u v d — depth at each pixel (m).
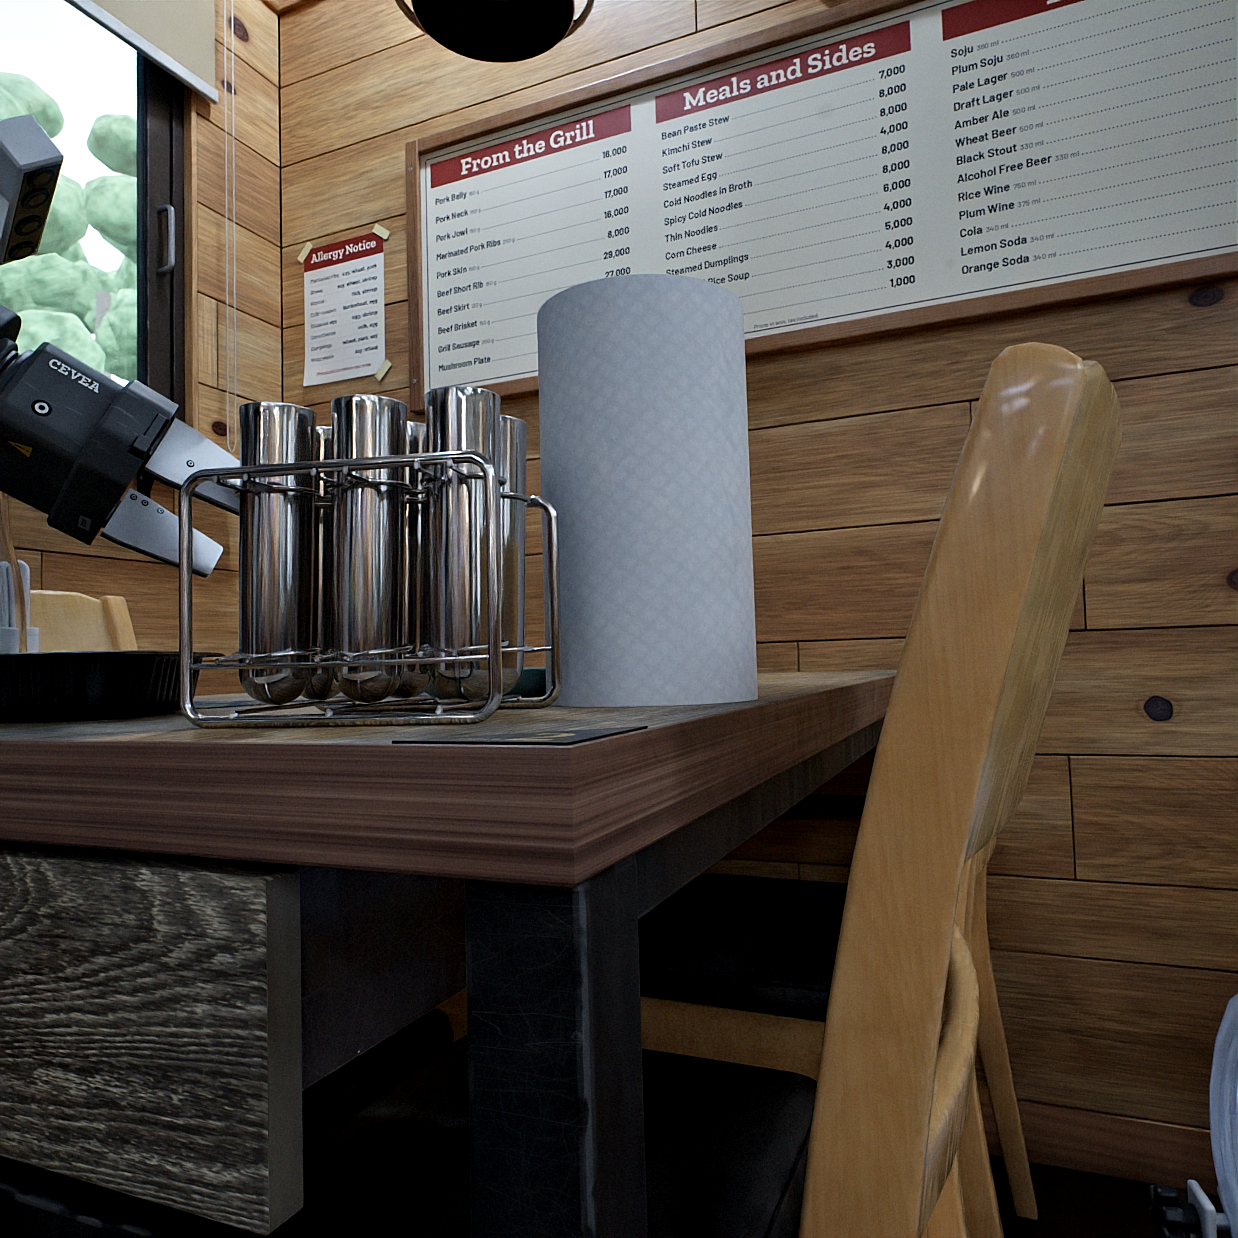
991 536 0.280
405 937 0.390
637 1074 0.293
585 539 0.476
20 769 0.346
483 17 1.049
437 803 0.268
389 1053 0.766
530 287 1.661
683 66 1.540
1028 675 0.329
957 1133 0.393
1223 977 1.205
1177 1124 1.221
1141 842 1.248
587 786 0.260
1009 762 0.338
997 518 0.280
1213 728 1.219
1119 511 1.274
